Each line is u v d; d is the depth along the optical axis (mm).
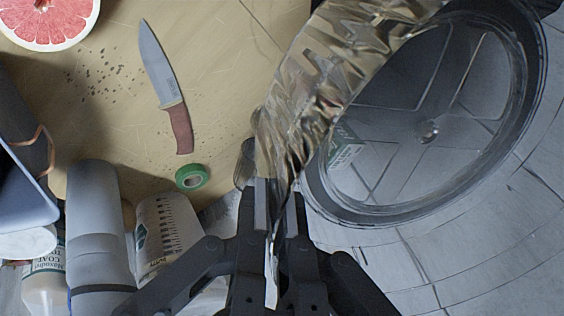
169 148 498
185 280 110
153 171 537
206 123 467
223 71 397
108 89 393
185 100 426
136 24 330
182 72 389
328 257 112
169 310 114
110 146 473
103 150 478
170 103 415
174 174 553
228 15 335
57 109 403
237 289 99
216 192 625
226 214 618
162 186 576
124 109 422
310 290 94
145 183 561
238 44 367
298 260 109
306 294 93
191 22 337
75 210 422
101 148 474
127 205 561
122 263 377
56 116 412
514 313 196
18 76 355
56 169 495
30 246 563
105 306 320
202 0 317
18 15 255
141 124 448
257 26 350
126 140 469
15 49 327
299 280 101
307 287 95
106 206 427
